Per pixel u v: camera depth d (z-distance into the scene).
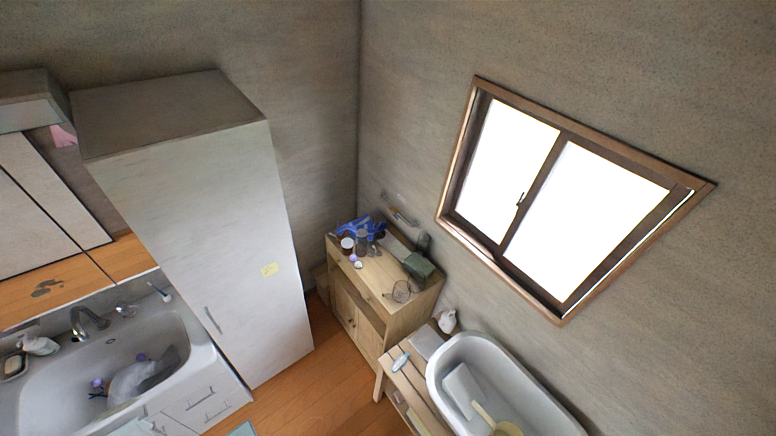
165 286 1.595
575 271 1.073
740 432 0.831
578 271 1.064
